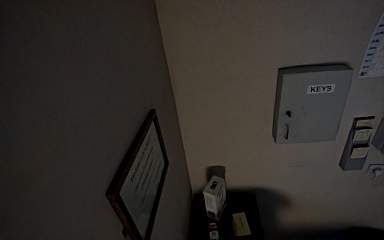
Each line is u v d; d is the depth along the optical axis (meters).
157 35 0.824
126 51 0.527
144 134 0.561
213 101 1.035
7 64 0.218
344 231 1.590
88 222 0.329
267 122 1.083
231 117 1.079
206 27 0.856
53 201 0.262
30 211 0.231
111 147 0.424
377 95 0.966
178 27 0.862
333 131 0.994
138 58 0.605
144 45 0.665
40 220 0.242
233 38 0.872
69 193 0.294
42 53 0.261
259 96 1.007
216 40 0.880
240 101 1.027
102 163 0.388
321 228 1.584
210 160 1.251
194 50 0.907
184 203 1.127
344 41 0.847
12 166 0.215
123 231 0.438
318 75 0.852
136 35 0.602
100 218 0.364
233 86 0.986
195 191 1.411
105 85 0.418
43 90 0.261
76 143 0.320
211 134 1.146
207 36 0.874
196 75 0.967
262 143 1.159
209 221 1.196
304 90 0.891
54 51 0.283
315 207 1.441
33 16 0.253
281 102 0.928
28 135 0.234
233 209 1.245
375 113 1.018
